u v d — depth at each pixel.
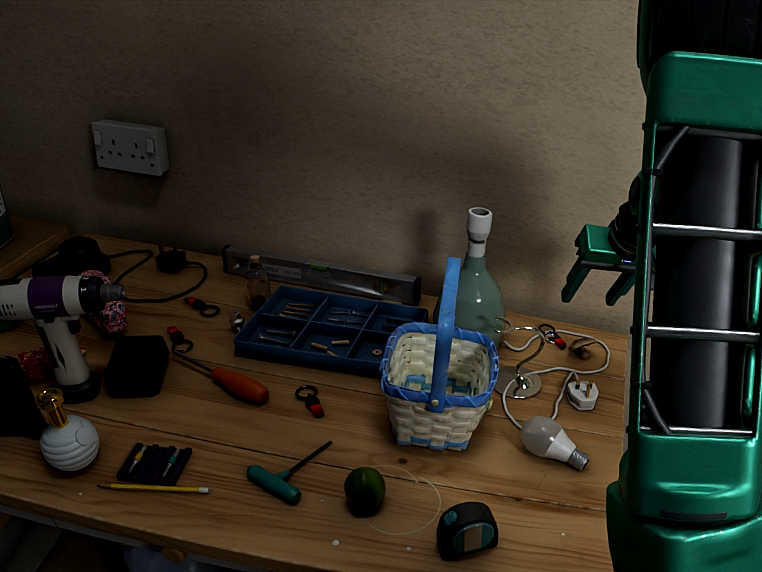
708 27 0.312
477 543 0.675
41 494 0.499
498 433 0.866
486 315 0.948
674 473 0.360
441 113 0.908
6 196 0.804
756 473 0.370
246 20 0.749
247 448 0.678
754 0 0.307
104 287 0.570
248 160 0.890
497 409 0.906
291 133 0.879
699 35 0.315
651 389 0.382
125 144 0.791
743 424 0.404
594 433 0.939
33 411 0.524
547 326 1.135
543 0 0.822
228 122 0.842
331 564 0.606
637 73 0.915
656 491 0.357
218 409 0.704
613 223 0.791
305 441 0.723
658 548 0.356
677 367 0.364
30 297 0.504
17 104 0.714
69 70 0.711
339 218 0.990
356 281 0.994
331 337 0.898
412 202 0.996
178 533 0.550
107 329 0.694
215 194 0.914
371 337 0.915
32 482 0.502
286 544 0.601
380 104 0.880
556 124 0.950
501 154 0.969
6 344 0.616
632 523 0.374
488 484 0.783
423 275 1.089
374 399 0.830
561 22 0.848
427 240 1.046
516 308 1.162
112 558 1.075
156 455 0.605
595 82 0.915
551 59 0.882
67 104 0.744
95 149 0.806
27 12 0.631
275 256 0.941
